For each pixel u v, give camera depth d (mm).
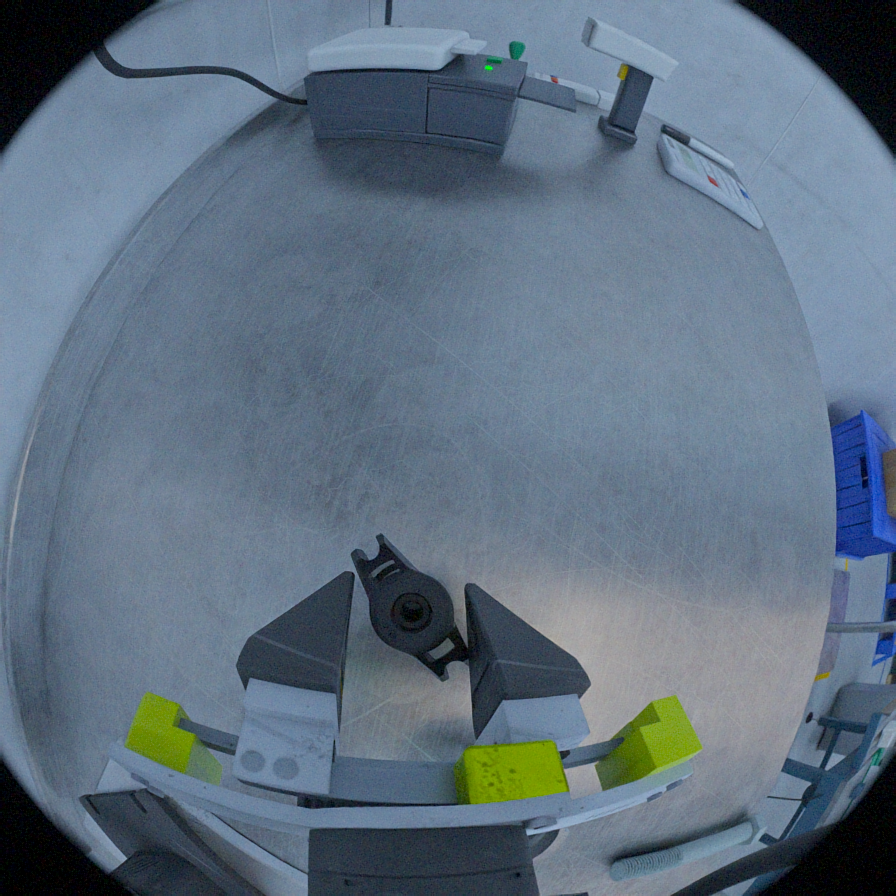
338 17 212
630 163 275
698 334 215
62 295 133
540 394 191
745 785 128
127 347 184
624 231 236
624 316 211
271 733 65
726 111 279
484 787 56
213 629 148
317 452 175
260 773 54
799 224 393
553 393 192
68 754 95
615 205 246
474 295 205
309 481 171
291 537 164
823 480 196
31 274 98
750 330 224
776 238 462
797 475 194
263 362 186
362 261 208
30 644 107
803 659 157
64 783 77
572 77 348
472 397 188
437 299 203
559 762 63
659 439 190
